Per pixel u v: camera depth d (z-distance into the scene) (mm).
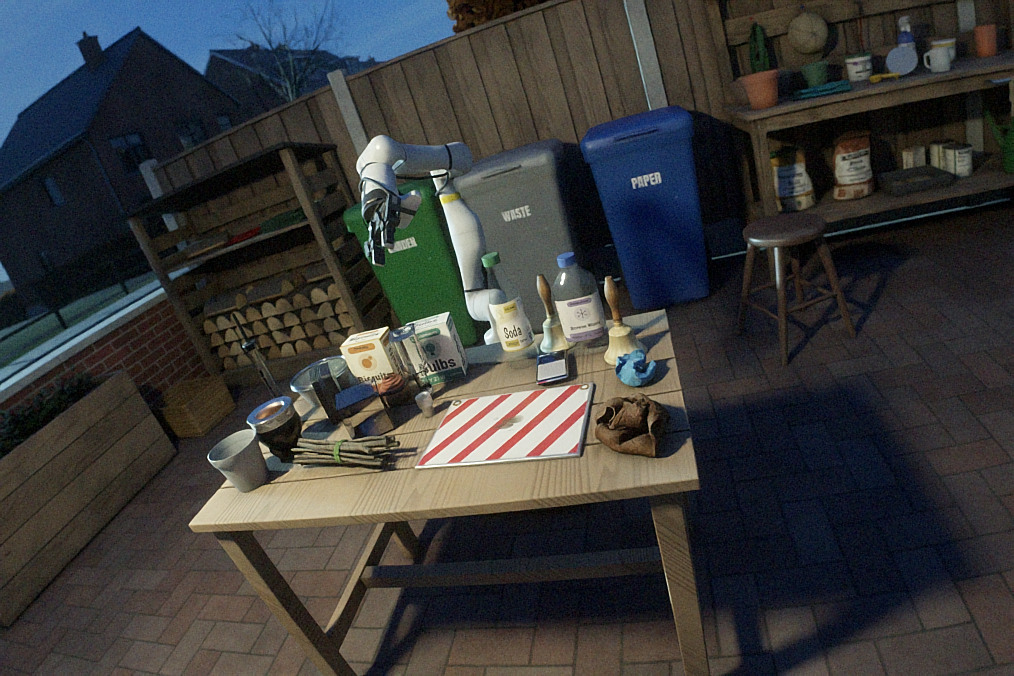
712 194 2797
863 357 1735
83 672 1469
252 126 3069
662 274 2469
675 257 2412
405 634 1332
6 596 1788
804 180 2337
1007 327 1580
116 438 2458
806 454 1446
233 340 3337
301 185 2673
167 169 3323
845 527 1190
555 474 769
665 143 2144
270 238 3348
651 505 724
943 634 878
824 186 2654
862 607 1001
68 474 2181
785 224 1835
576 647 1162
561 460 793
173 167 3288
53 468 2118
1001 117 2262
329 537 1787
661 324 1077
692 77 2548
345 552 1693
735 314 2295
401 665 1249
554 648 1173
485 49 2671
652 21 2448
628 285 2544
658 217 2330
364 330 3011
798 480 1374
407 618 1379
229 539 954
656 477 697
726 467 1513
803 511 1280
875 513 1190
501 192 2390
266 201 3231
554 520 1549
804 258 2573
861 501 1237
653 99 2600
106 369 2883
